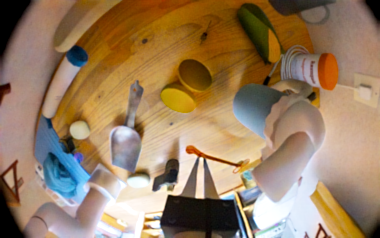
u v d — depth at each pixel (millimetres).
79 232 108
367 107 89
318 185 289
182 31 190
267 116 147
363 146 115
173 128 273
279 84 213
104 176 288
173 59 212
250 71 233
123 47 187
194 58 215
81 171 308
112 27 151
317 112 93
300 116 100
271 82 246
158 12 154
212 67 226
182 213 96
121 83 218
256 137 306
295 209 757
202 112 264
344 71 135
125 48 189
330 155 287
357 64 83
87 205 186
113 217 2230
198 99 251
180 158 310
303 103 108
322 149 336
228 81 240
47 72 136
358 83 99
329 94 228
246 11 139
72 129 213
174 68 220
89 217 164
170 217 88
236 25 189
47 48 85
